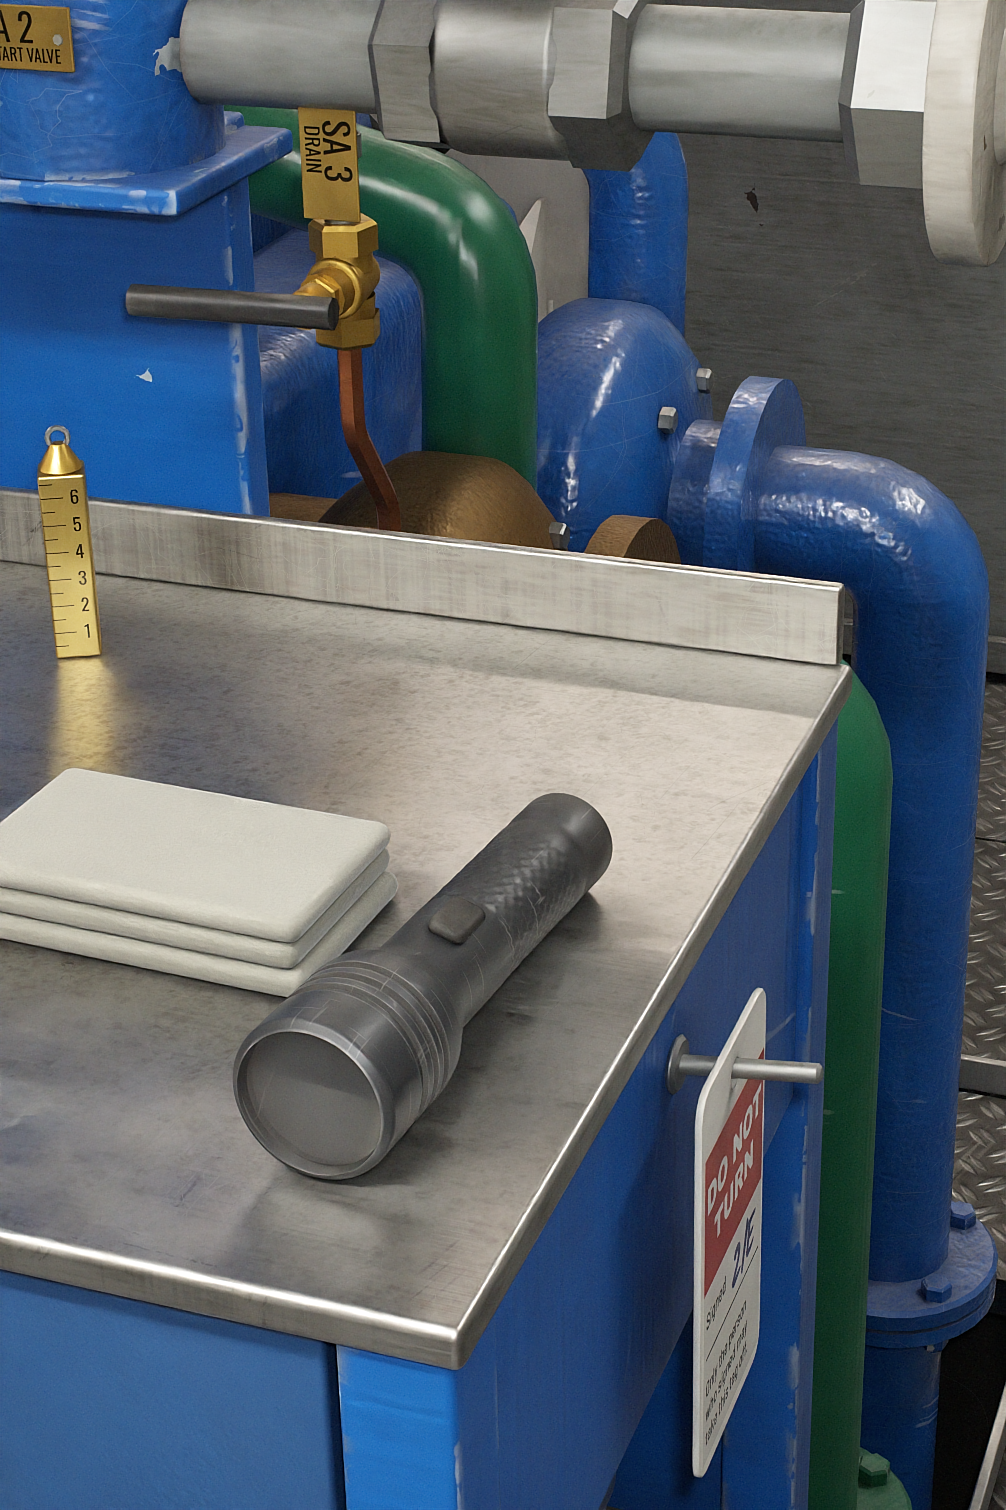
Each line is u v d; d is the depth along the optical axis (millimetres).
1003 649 2890
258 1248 615
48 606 965
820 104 849
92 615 916
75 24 902
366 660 915
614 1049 688
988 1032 2277
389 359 1483
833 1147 1352
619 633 924
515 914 701
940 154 806
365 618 948
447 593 942
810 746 854
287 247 1548
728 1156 771
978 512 2844
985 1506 1733
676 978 727
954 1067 1638
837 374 2832
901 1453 1756
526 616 935
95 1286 618
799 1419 1024
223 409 1033
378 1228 621
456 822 805
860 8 833
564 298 2941
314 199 937
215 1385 630
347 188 930
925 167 810
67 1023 706
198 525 966
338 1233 619
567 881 729
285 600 965
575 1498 735
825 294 2799
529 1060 685
